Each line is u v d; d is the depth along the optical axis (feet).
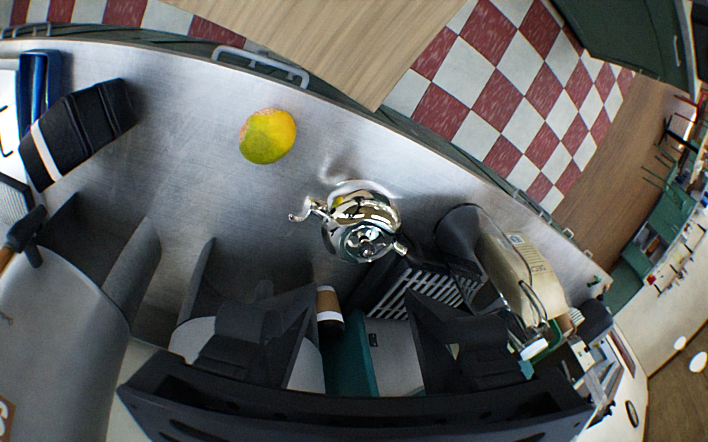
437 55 3.365
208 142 0.985
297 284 1.673
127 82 0.695
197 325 0.825
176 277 1.469
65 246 0.884
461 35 3.149
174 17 2.241
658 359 5.916
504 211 1.564
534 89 3.822
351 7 0.745
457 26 3.046
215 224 1.264
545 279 1.314
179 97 0.824
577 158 5.101
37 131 0.365
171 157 0.979
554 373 0.188
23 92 0.358
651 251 8.047
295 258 1.515
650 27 0.960
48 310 0.398
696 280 4.823
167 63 0.715
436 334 0.325
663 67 1.260
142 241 1.063
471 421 0.173
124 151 0.883
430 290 1.545
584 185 5.829
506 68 3.541
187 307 0.943
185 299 1.019
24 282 0.341
